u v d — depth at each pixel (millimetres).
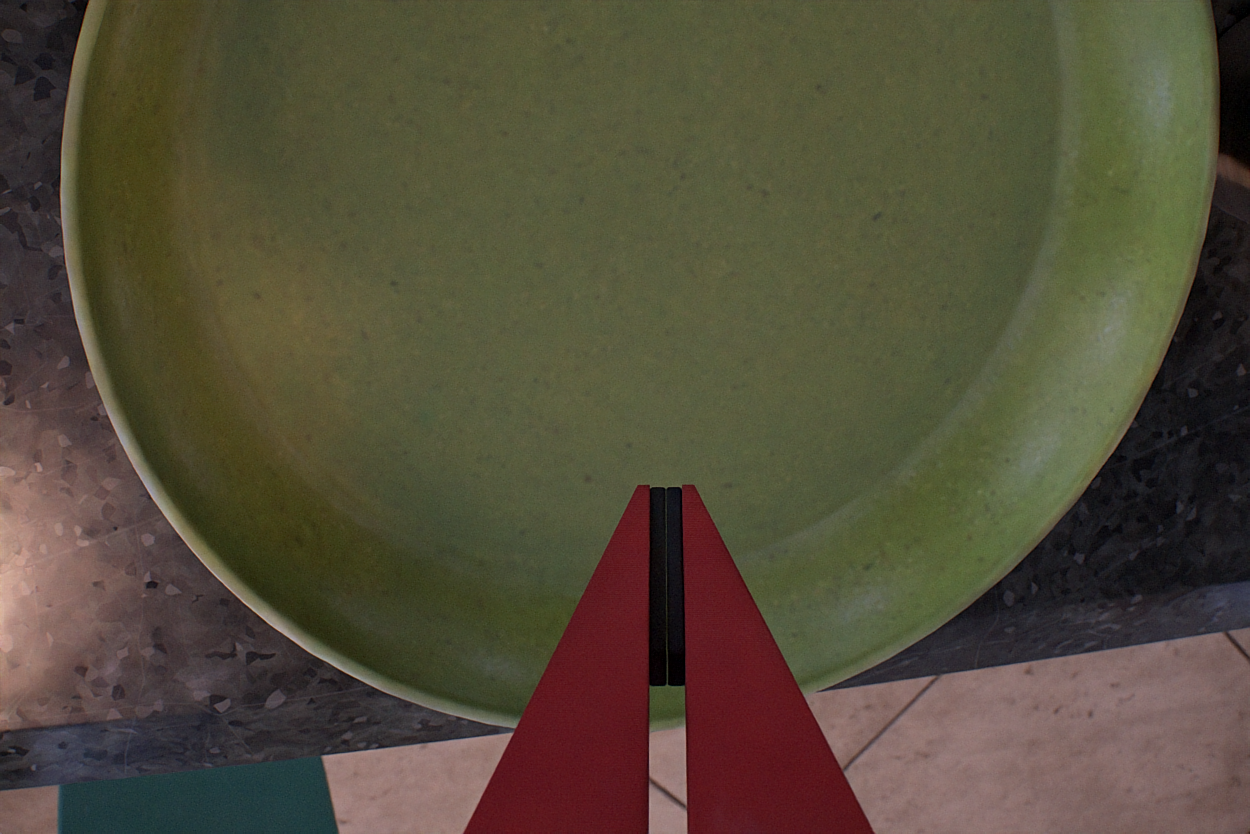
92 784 621
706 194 316
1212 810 1702
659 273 319
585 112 304
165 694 330
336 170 295
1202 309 361
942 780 1585
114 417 276
